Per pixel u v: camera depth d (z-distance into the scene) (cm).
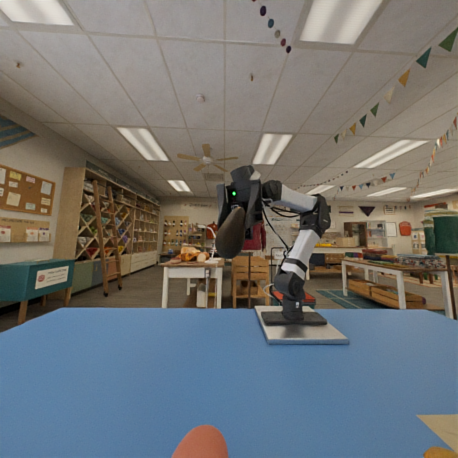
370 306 269.5
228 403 27.7
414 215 740.9
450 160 360.0
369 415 26.2
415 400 28.8
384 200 718.2
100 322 53.3
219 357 38.5
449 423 25.2
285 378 32.9
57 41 152.2
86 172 321.5
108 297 291.3
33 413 25.7
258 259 321.4
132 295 303.4
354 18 132.8
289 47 146.1
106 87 198.2
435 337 48.1
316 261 654.0
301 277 53.7
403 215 743.4
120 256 414.4
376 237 699.1
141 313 60.1
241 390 30.2
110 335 46.4
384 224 712.9
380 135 279.3
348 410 26.9
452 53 156.6
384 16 131.7
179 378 32.5
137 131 278.7
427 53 148.8
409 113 230.5
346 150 327.1
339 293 333.6
